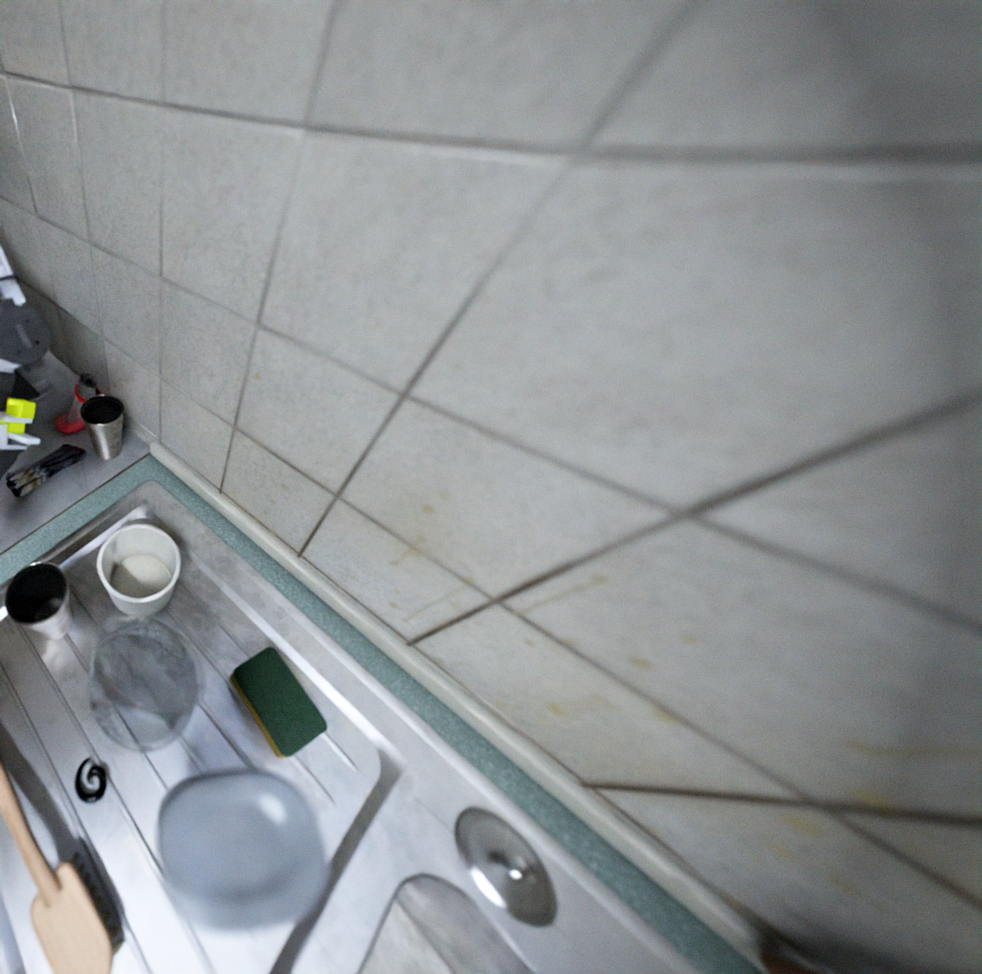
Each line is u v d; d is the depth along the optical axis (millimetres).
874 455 202
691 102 186
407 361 315
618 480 262
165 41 337
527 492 302
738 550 245
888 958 320
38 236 677
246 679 477
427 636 458
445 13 220
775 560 238
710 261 201
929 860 274
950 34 157
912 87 163
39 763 466
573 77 202
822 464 211
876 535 214
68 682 516
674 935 384
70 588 593
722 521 243
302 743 437
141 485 702
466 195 244
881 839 284
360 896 391
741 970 376
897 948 312
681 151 192
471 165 237
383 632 503
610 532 280
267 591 569
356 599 520
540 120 213
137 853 417
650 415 238
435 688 476
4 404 500
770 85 175
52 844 425
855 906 314
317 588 552
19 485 702
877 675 241
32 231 685
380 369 334
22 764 467
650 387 232
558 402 262
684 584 270
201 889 227
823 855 308
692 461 237
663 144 194
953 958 295
